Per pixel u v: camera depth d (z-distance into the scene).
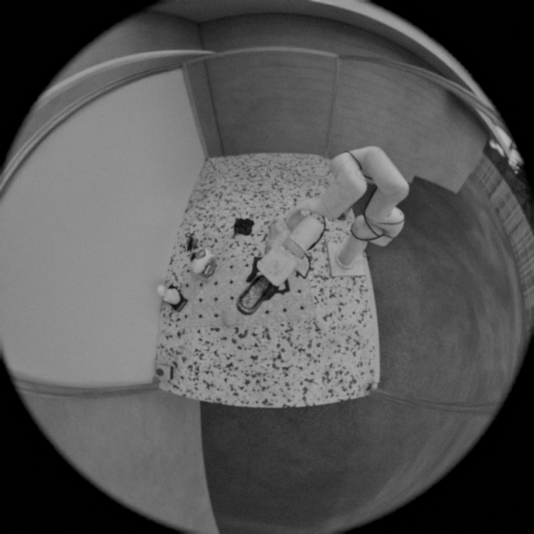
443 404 0.169
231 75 1.155
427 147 1.481
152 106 0.528
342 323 0.761
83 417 0.191
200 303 0.835
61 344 0.213
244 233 0.985
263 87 1.318
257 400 0.628
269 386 0.657
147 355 0.650
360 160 0.422
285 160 1.320
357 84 1.084
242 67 1.067
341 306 0.798
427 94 0.728
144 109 0.483
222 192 1.173
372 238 0.624
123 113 0.371
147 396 0.640
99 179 0.380
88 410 0.236
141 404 0.567
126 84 0.290
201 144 1.240
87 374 0.278
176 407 0.884
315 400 0.610
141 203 0.659
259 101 1.491
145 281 0.716
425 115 1.039
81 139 0.233
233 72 1.120
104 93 0.216
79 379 0.235
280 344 0.741
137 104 0.422
